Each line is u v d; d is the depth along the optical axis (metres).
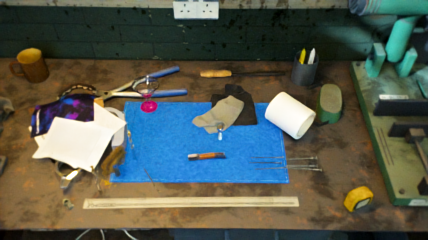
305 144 1.326
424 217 1.161
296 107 1.289
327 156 1.295
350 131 1.362
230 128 1.363
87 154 1.255
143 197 1.196
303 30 1.499
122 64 1.574
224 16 1.455
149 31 1.505
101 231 1.864
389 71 1.477
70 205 1.168
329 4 1.420
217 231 1.199
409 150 1.249
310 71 1.449
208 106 1.428
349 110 1.423
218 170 1.253
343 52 1.573
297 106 1.292
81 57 1.598
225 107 1.413
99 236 1.855
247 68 1.564
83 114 1.345
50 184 1.225
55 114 1.356
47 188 1.216
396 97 1.393
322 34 1.512
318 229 1.135
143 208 1.173
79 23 1.483
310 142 1.331
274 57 1.591
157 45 1.551
